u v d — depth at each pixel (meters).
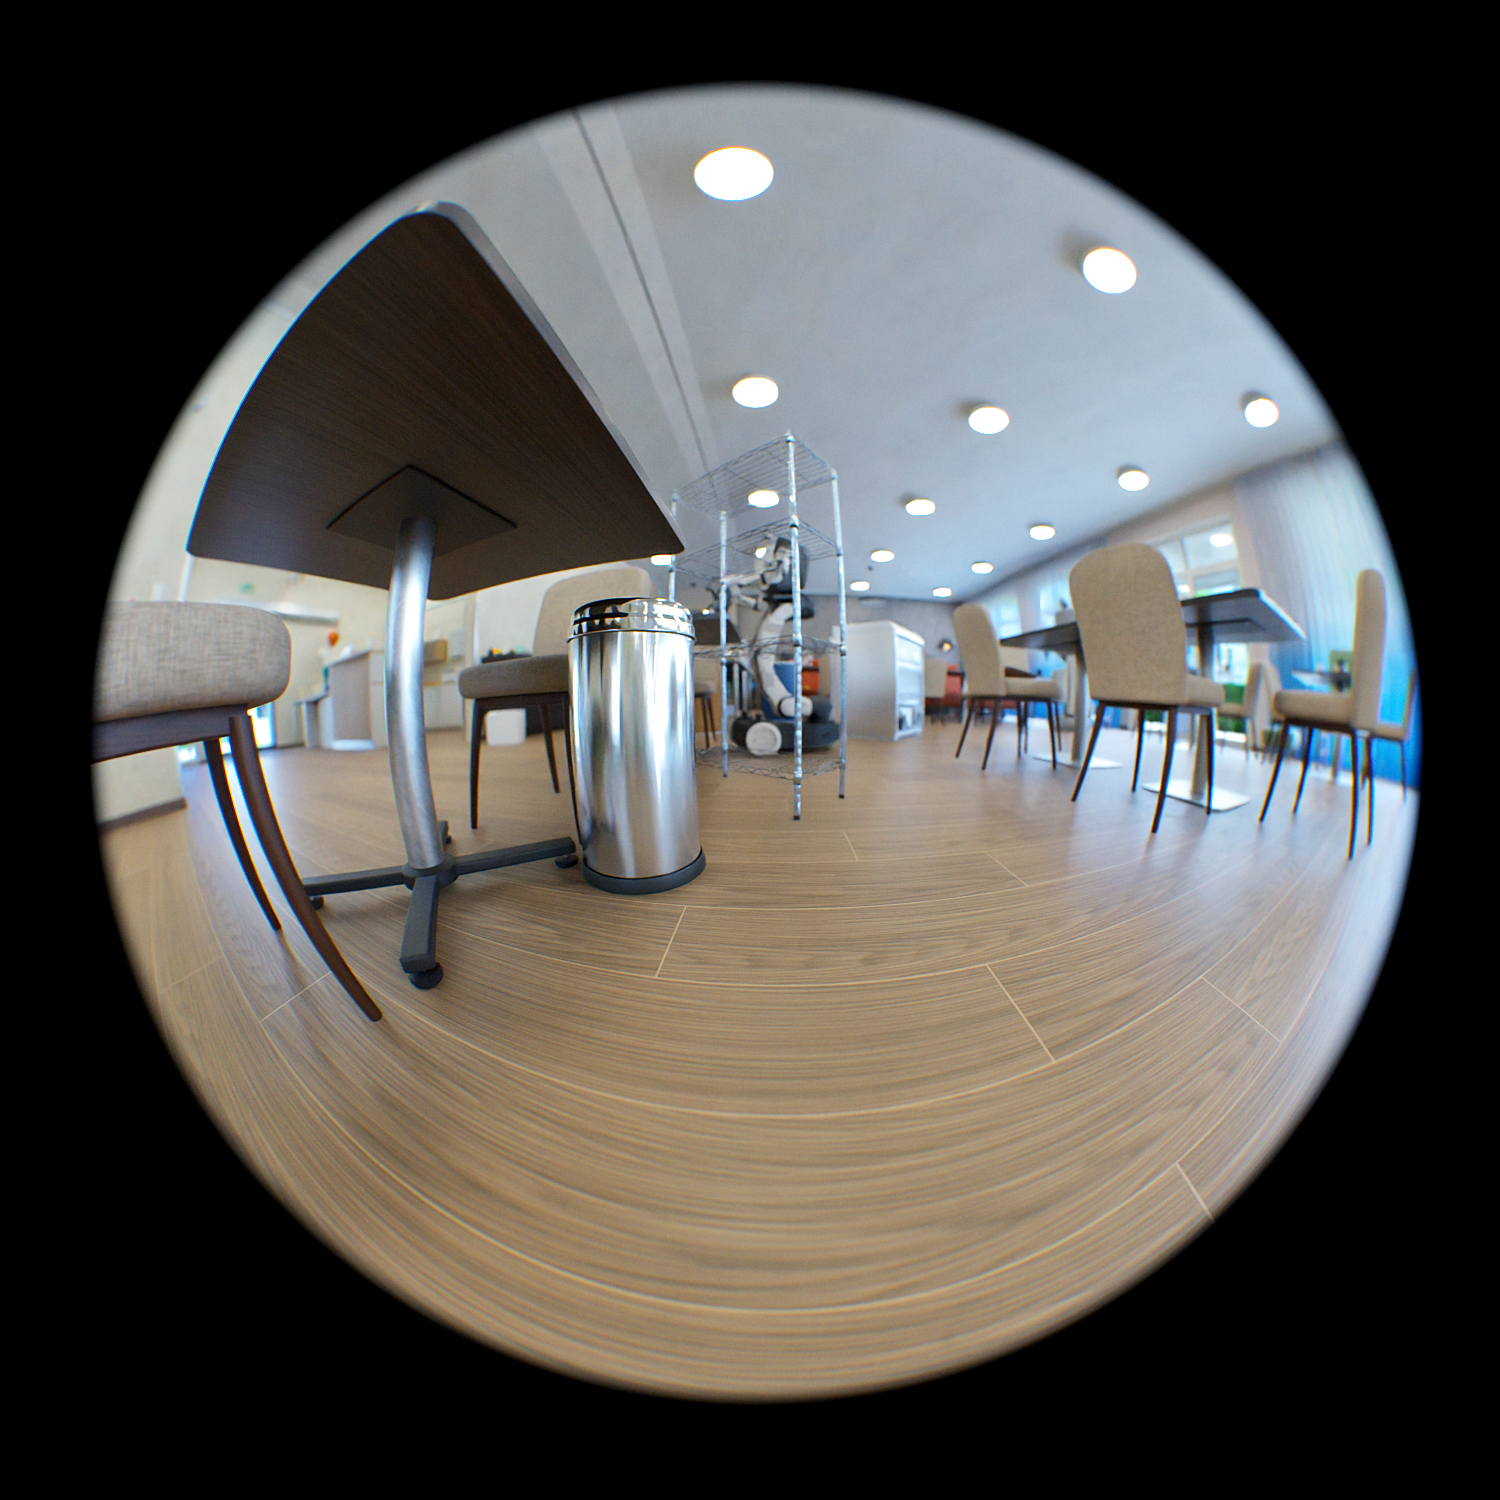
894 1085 0.231
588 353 1.661
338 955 0.181
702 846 0.849
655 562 7.062
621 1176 0.137
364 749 2.580
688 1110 0.215
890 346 1.682
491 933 0.435
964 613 1.658
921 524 5.056
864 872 0.696
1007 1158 0.117
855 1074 0.252
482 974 0.343
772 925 0.530
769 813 1.100
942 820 0.967
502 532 0.566
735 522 5.403
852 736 3.113
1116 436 1.685
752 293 1.263
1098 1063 0.167
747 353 1.911
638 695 0.586
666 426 2.870
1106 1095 0.127
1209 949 0.207
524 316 0.134
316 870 0.425
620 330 1.491
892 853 0.776
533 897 0.563
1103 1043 0.186
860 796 1.262
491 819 0.952
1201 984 0.168
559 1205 0.094
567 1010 0.321
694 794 0.702
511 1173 0.107
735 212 0.543
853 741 2.833
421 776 0.485
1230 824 0.507
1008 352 1.357
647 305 1.288
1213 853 0.422
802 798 1.258
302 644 2.927
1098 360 0.957
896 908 0.554
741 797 1.282
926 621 9.501
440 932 0.401
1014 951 0.389
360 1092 0.098
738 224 0.642
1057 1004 0.270
